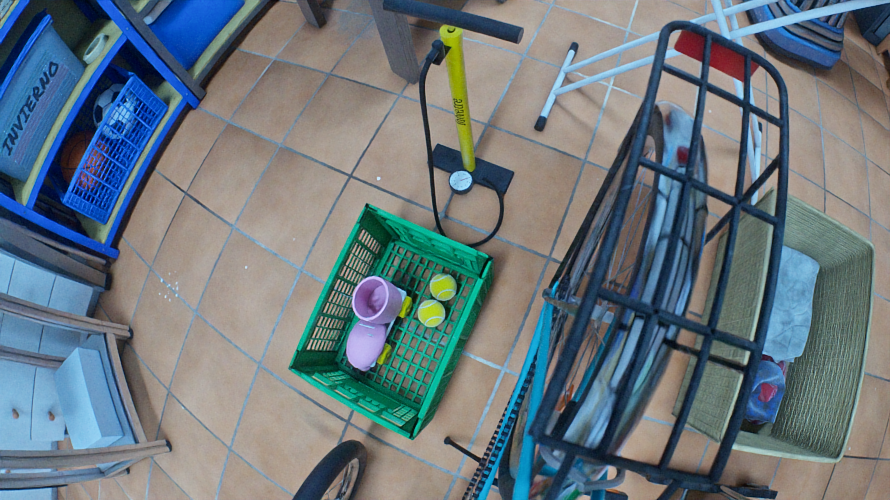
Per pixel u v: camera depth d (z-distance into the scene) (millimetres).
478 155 1079
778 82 287
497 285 951
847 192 1072
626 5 1339
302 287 932
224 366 835
